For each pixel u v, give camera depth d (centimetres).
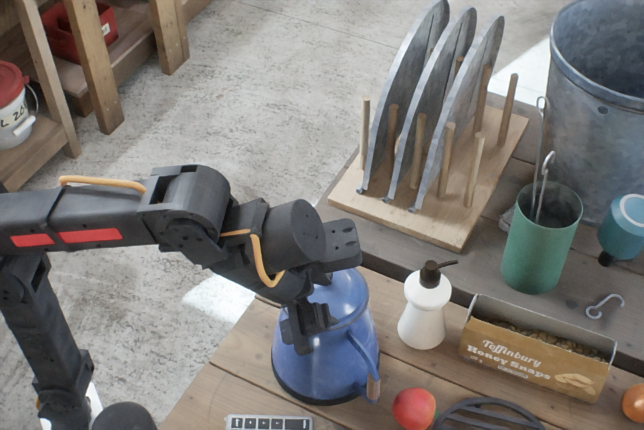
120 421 86.2
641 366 125.4
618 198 127.5
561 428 114.0
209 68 289.8
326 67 289.4
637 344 126.3
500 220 141.5
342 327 105.2
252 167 255.6
